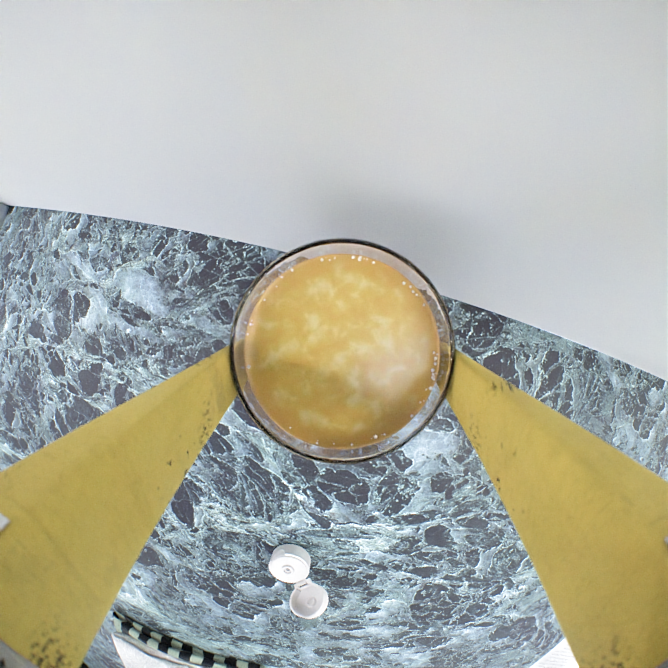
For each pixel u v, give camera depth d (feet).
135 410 0.217
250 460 0.890
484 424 0.293
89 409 0.905
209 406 0.334
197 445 0.297
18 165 0.480
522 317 0.847
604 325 0.626
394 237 0.593
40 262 0.942
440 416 0.890
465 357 0.385
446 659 0.820
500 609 0.836
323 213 0.571
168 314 0.918
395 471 0.883
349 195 0.473
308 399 0.448
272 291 0.457
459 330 0.904
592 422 0.877
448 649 0.826
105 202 0.762
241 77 0.244
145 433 0.207
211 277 0.923
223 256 0.926
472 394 0.332
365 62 0.203
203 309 0.917
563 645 0.793
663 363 0.683
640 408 0.874
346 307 0.454
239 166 0.450
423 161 0.330
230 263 0.924
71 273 0.935
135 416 0.208
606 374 0.886
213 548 0.872
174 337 0.914
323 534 0.873
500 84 0.179
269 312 0.456
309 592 0.782
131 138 0.383
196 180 0.530
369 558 0.866
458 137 0.267
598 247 0.341
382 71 0.209
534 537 0.170
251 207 0.623
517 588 0.841
